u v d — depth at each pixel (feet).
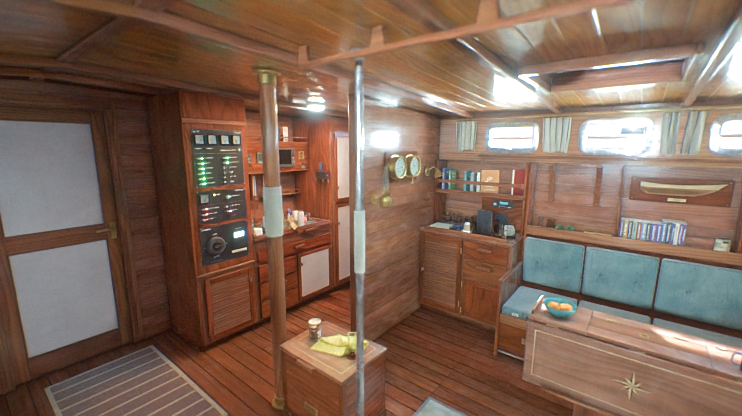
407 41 3.738
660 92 6.839
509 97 7.901
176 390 7.750
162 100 8.529
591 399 5.793
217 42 4.299
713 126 7.465
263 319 10.545
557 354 6.034
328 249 12.395
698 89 5.875
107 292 9.073
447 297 10.868
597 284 9.048
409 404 7.375
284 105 9.533
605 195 9.326
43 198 7.890
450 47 4.610
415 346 9.514
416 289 11.469
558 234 9.553
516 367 8.630
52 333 8.284
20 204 7.606
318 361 6.340
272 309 6.928
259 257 10.098
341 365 6.227
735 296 7.412
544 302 6.498
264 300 10.465
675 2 3.156
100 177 8.652
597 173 9.130
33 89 7.480
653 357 5.205
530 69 5.295
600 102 8.112
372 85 6.660
